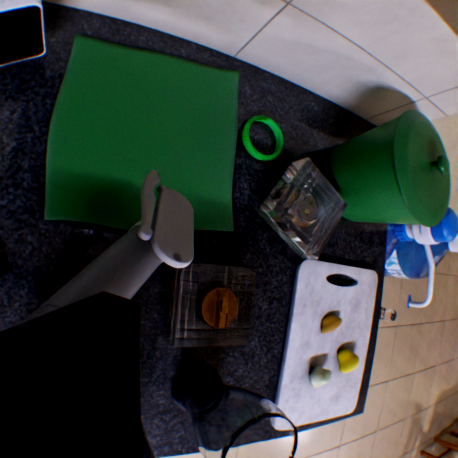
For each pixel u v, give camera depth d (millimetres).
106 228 353
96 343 60
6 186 300
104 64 344
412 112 390
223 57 426
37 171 316
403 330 2021
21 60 301
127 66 358
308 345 475
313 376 454
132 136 364
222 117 418
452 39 298
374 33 331
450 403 2520
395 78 415
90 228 345
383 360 1913
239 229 433
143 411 366
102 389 50
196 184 401
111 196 351
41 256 318
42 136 318
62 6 319
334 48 379
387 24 309
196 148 402
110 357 58
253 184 445
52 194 320
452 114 481
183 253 108
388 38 333
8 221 301
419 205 378
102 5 326
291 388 459
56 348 54
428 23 286
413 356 2102
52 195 320
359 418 1816
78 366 53
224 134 419
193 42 405
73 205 331
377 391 1895
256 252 445
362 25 322
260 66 451
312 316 478
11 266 302
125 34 360
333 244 515
